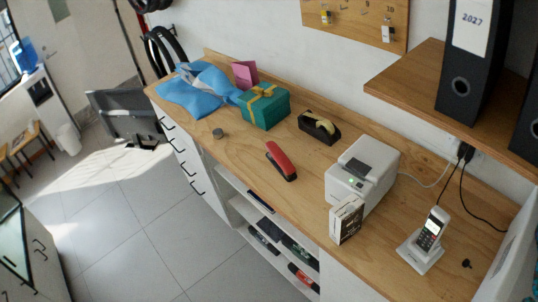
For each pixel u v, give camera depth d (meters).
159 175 2.295
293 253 1.262
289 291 1.498
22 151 2.583
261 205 1.172
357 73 0.896
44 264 1.368
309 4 0.854
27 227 1.422
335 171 0.730
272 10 1.023
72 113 2.855
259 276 1.589
